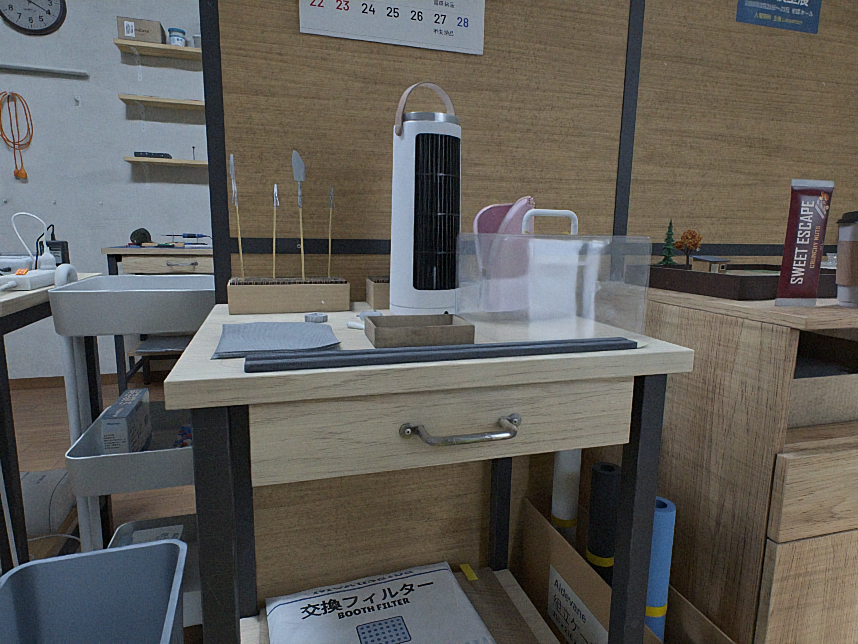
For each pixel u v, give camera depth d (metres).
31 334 2.723
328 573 0.991
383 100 0.879
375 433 0.505
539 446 0.562
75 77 2.596
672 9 1.007
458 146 0.722
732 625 0.748
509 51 0.928
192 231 2.861
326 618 0.852
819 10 1.104
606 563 0.881
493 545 1.028
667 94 1.034
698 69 1.045
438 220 0.706
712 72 1.055
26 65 2.481
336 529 0.981
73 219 2.693
